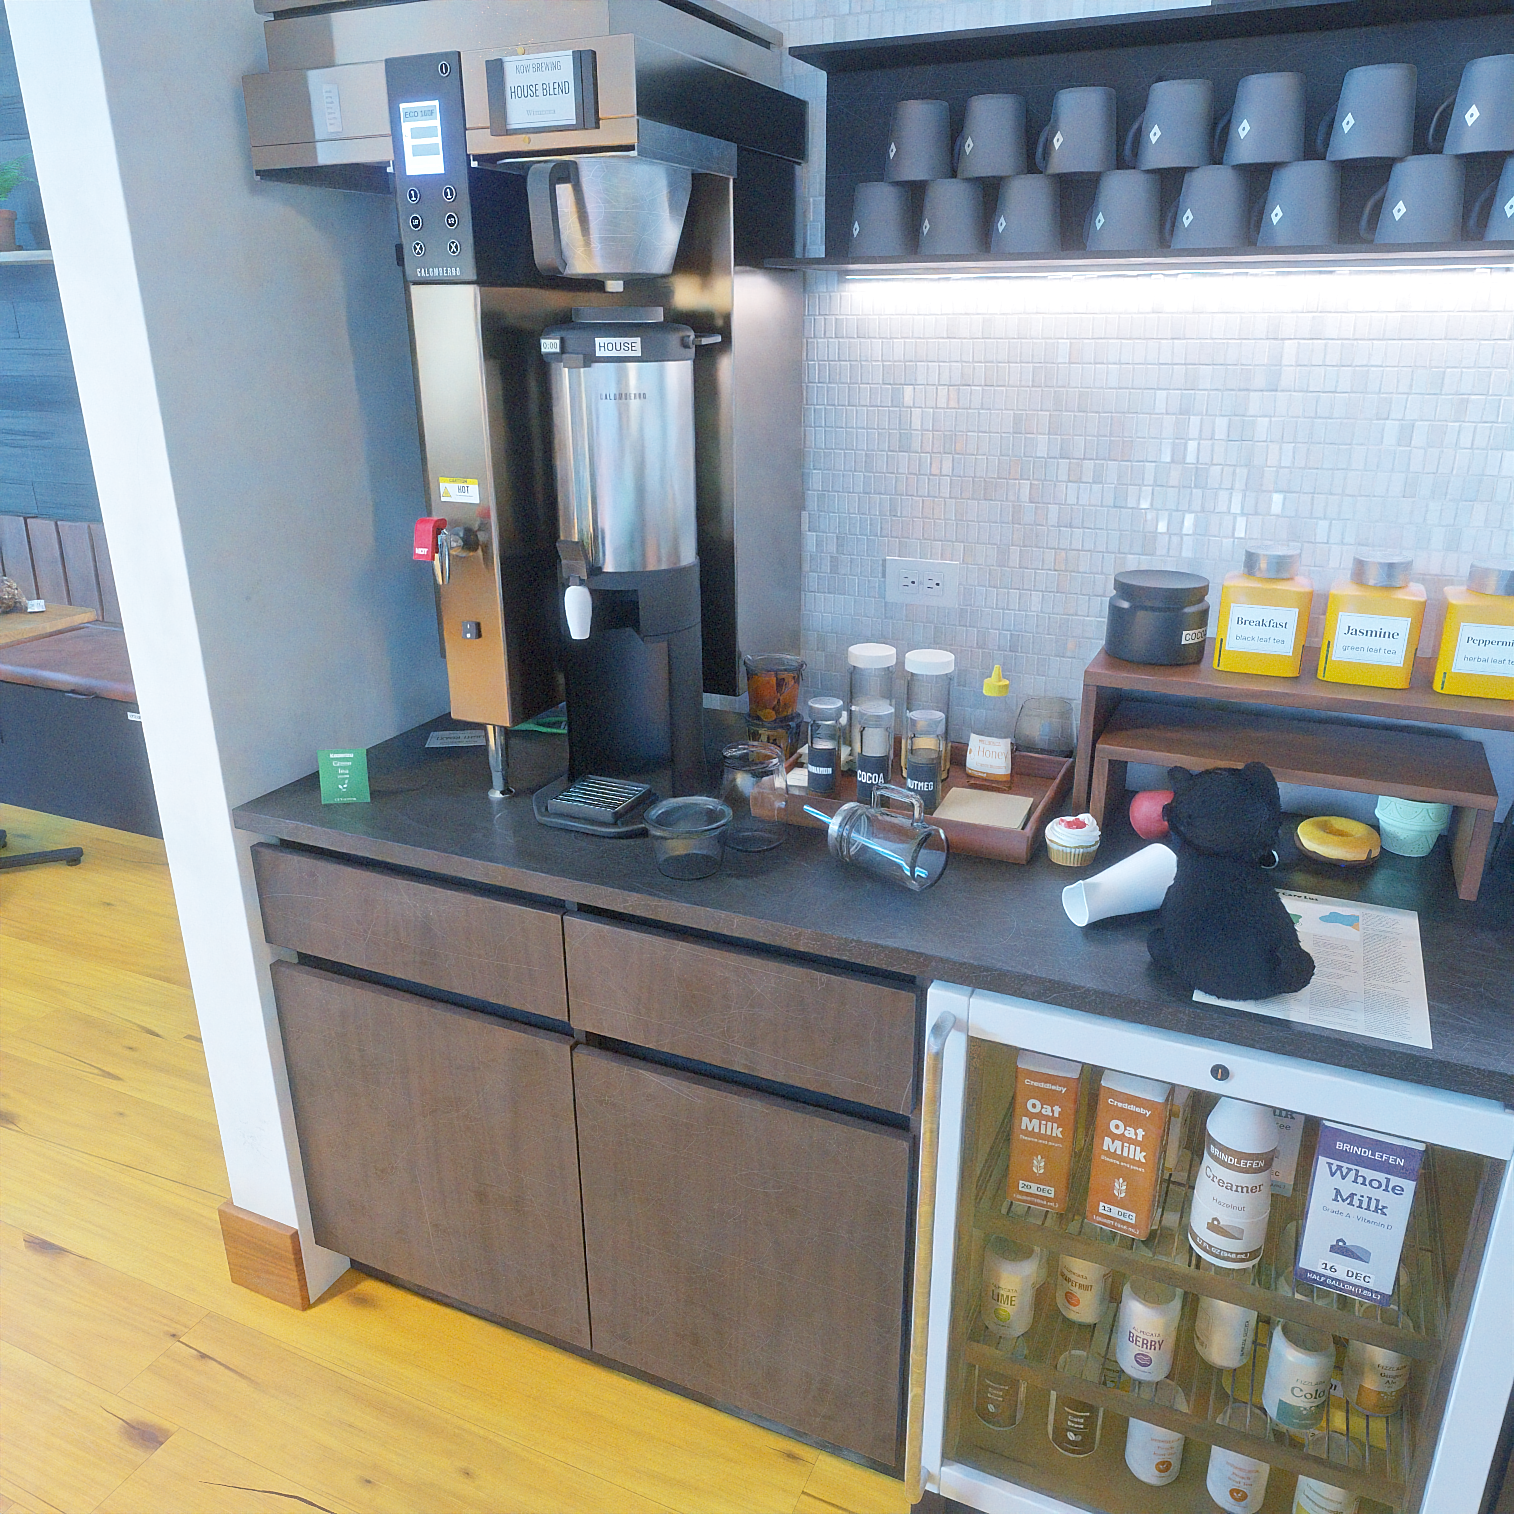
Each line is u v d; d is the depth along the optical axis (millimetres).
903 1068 1371
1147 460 1673
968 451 1770
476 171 1409
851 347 1793
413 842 1566
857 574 1903
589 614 1514
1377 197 1388
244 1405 1791
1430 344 1495
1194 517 1671
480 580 1571
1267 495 1624
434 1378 1835
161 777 1709
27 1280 2026
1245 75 1481
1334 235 1381
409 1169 1796
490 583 1566
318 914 1701
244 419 1608
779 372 1733
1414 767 1435
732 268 1562
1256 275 1549
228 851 1700
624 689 1764
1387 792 1395
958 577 1833
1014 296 1677
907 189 1567
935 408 1771
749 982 1423
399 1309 1962
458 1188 1763
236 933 1750
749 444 1676
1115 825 1605
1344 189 1476
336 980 1737
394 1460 1704
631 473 1486
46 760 3843
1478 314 1465
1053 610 1793
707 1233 1582
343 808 1675
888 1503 1638
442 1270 1840
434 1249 1832
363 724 1896
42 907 3306
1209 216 1406
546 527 1637
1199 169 1403
